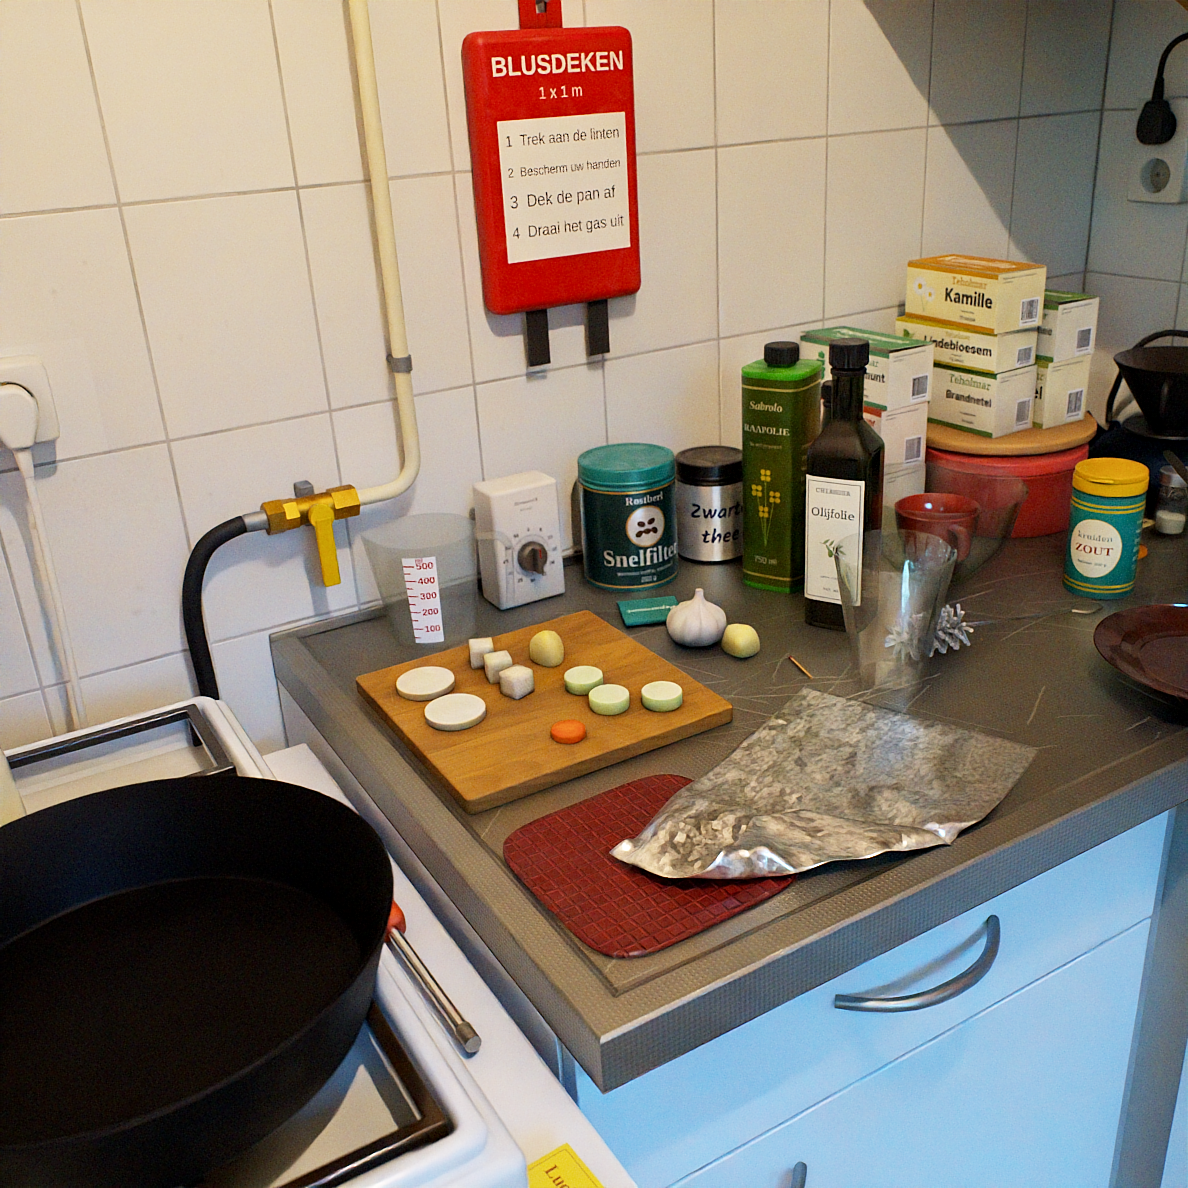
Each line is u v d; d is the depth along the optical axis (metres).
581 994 0.684
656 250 1.243
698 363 1.315
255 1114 0.490
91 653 1.078
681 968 0.700
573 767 0.899
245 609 1.139
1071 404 1.336
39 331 0.973
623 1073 0.668
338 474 1.144
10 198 0.933
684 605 1.094
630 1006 0.673
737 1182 0.816
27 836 0.648
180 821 0.677
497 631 1.157
